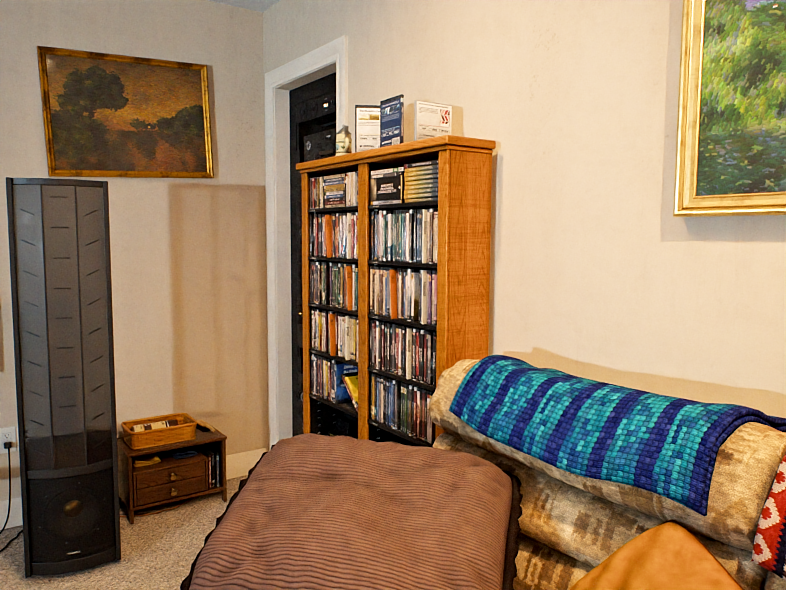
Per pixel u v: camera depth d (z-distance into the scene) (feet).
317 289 8.507
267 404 11.597
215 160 10.696
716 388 4.815
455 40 7.004
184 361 10.660
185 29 10.250
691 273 4.931
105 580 7.917
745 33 4.446
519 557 4.800
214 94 10.600
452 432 5.536
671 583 3.426
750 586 3.527
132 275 10.076
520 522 4.741
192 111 10.359
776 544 3.330
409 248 6.817
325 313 8.374
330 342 8.195
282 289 11.115
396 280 7.080
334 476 4.582
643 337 5.297
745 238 4.589
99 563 8.122
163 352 10.449
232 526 4.180
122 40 9.726
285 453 4.828
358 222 7.518
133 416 10.254
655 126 5.117
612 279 5.514
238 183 10.957
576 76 5.718
